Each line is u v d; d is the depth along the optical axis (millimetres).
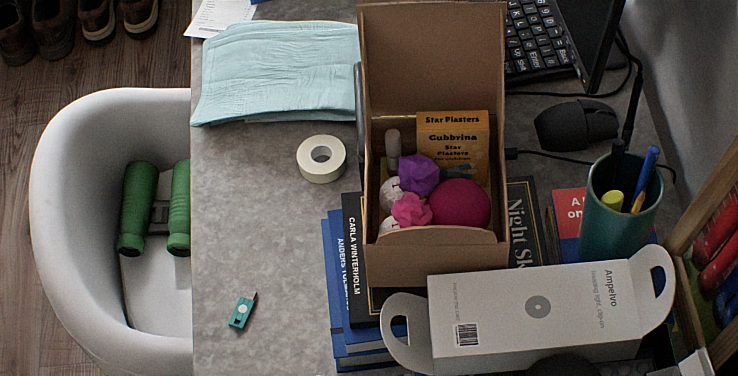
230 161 1237
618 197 979
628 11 1359
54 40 2344
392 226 993
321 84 1254
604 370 1010
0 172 2212
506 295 970
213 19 1373
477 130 982
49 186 1344
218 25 1364
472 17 941
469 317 960
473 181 1003
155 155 1580
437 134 989
